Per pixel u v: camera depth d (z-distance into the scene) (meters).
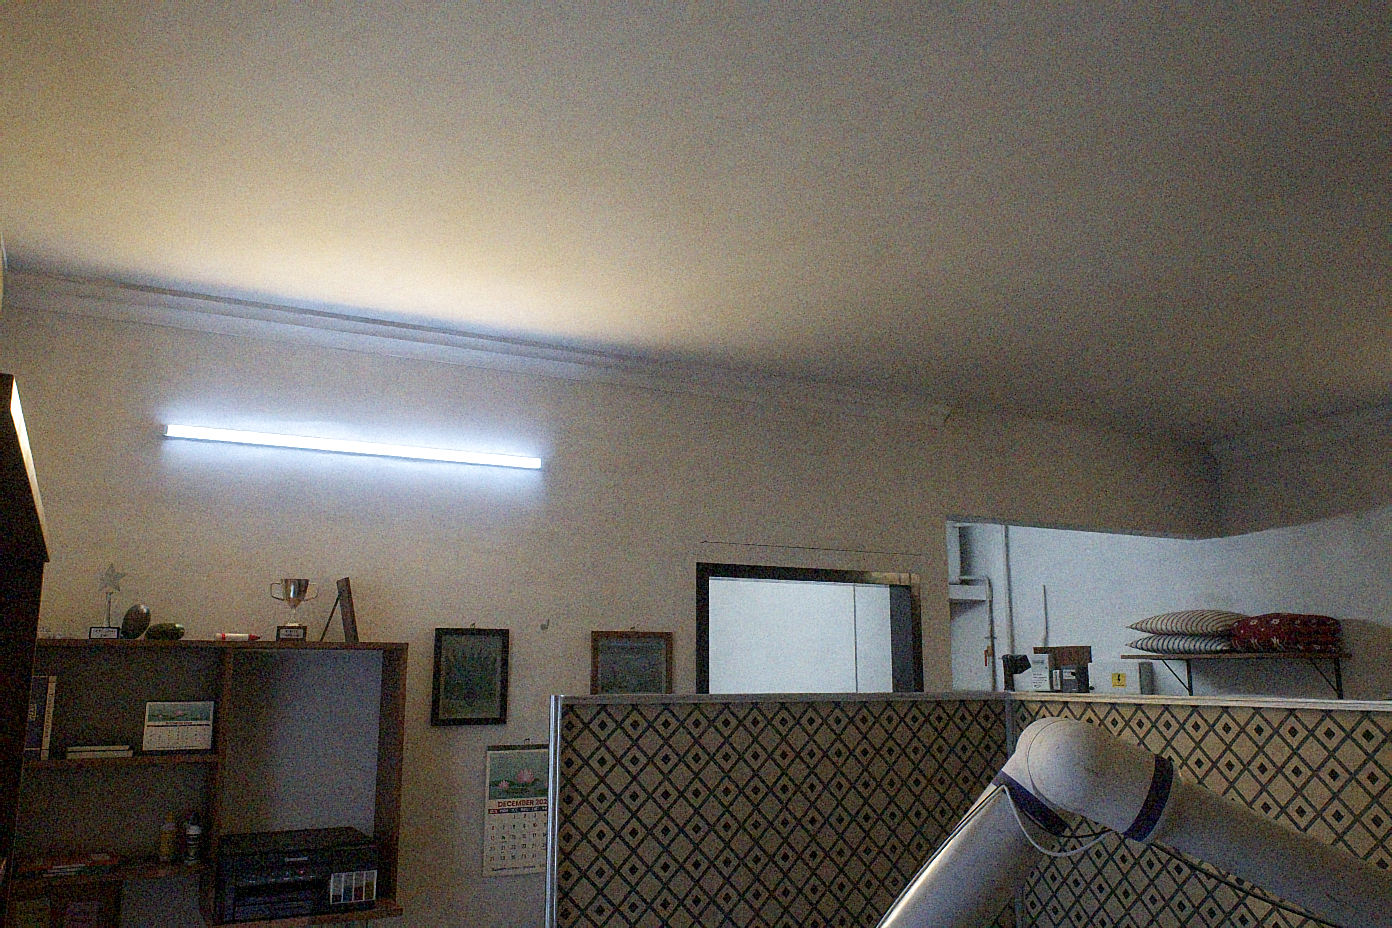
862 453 4.464
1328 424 4.921
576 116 2.261
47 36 1.987
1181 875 2.529
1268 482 5.210
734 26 1.948
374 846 3.033
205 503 3.312
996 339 3.763
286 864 2.918
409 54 2.037
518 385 3.828
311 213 2.739
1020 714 3.014
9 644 1.238
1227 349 3.882
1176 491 5.289
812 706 2.777
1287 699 2.313
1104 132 2.330
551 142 2.371
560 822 2.452
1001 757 3.009
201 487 3.314
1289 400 4.603
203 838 3.156
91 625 3.128
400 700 3.248
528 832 3.593
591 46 2.010
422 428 3.649
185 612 3.242
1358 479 4.842
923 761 2.897
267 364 3.455
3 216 2.766
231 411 3.385
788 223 2.795
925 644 4.461
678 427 4.093
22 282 3.134
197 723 3.066
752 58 2.048
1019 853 1.772
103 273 3.154
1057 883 2.853
